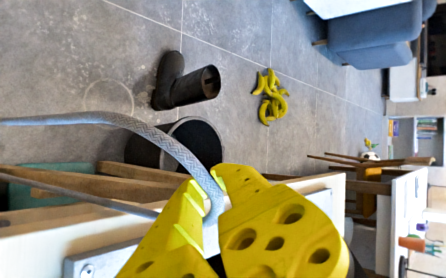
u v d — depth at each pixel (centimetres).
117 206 20.6
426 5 215.4
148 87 123.9
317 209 5.3
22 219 62.0
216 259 6.6
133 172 85.9
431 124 438.1
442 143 443.1
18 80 88.0
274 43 204.1
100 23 107.4
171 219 10.4
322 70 272.2
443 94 447.5
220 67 159.8
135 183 56.3
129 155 111.9
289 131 222.8
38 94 92.1
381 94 460.5
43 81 93.2
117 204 20.7
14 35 87.1
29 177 70.6
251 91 183.0
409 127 469.2
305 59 243.4
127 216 21.9
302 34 238.5
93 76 105.6
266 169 197.8
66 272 18.2
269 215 5.8
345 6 216.1
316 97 262.0
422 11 217.0
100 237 20.3
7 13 85.7
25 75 89.4
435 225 292.6
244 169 11.0
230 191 10.1
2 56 84.9
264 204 6.4
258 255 5.1
